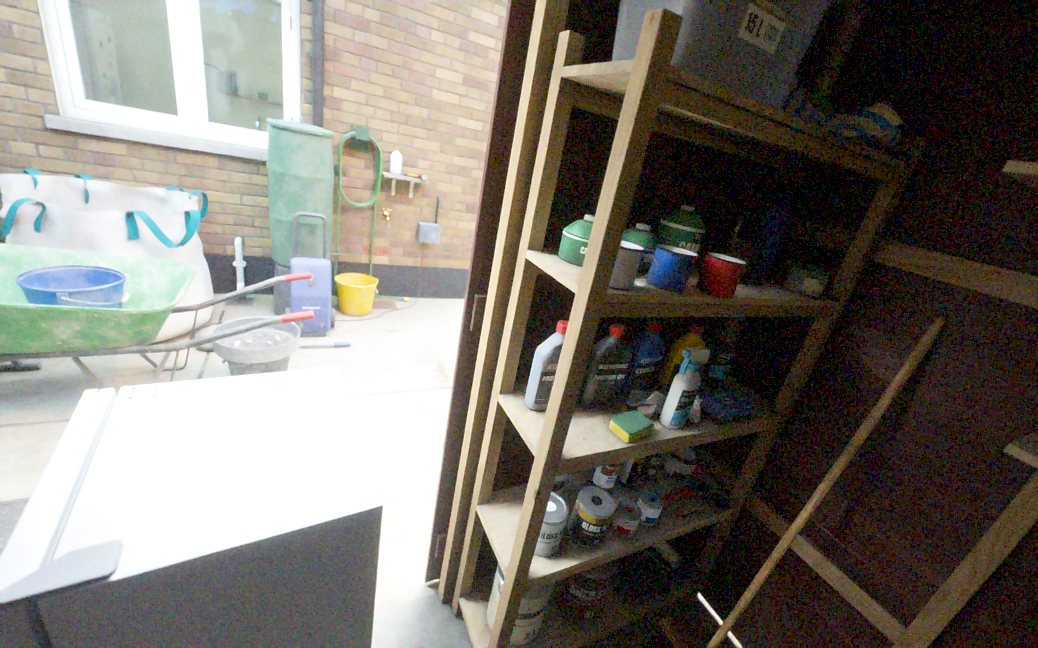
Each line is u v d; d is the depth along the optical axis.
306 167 2.656
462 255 3.911
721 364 1.320
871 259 1.124
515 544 0.995
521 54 0.888
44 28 2.280
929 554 1.041
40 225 2.008
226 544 0.611
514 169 0.917
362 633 0.842
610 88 0.812
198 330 2.647
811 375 1.279
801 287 1.128
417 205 3.539
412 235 3.625
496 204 1.003
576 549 1.149
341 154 3.045
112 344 1.733
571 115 0.944
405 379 2.629
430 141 3.379
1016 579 0.914
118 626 0.570
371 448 2.028
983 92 0.953
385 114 3.155
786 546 1.182
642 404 1.138
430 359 2.916
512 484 1.385
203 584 0.611
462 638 1.347
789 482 1.339
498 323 1.054
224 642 0.674
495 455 1.164
